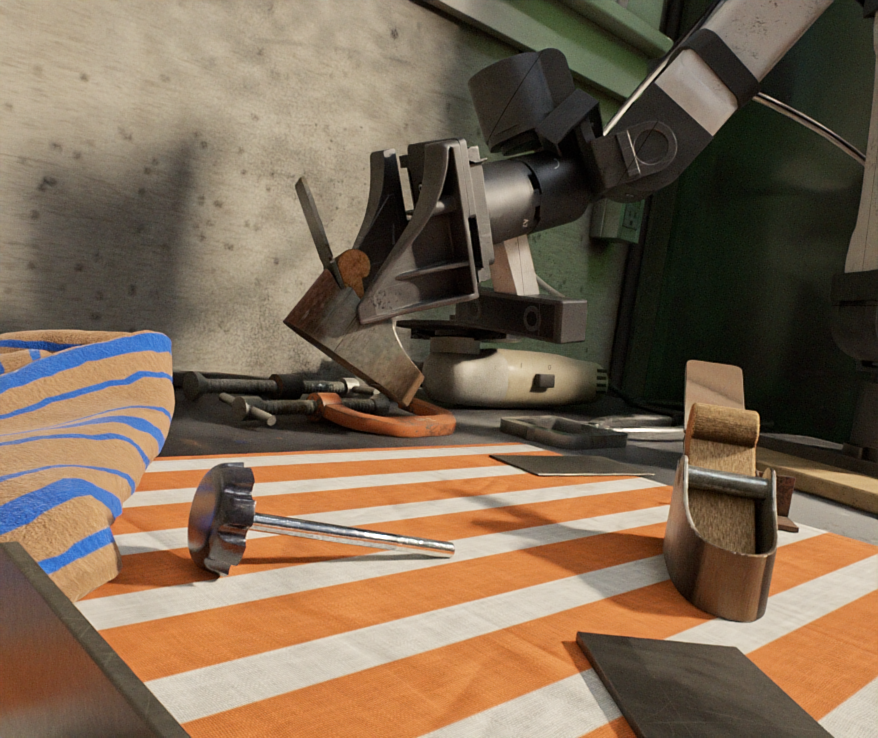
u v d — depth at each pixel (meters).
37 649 0.110
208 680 0.176
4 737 0.121
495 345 0.975
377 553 0.279
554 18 0.921
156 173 0.647
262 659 0.189
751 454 0.322
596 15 0.950
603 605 0.258
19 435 0.282
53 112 0.586
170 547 0.257
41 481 0.235
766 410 0.985
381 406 0.589
